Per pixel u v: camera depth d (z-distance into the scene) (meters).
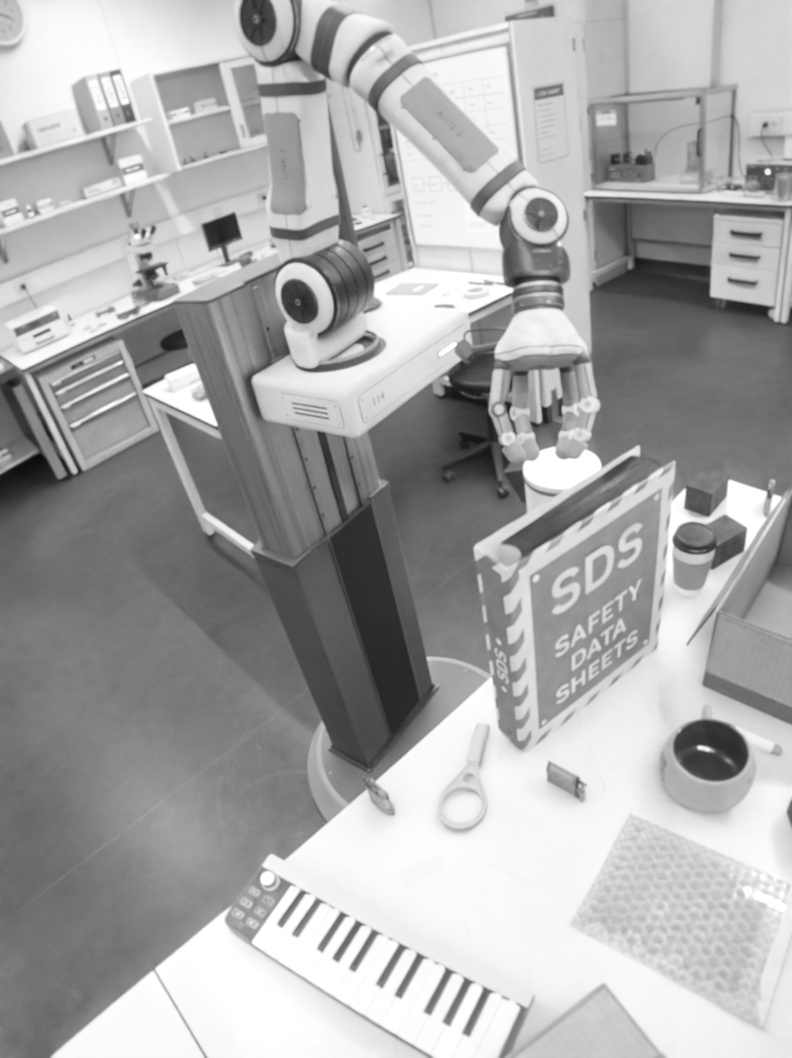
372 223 4.638
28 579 3.024
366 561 1.344
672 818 0.691
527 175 0.674
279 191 0.812
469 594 2.380
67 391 3.630
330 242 0.890
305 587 1.212
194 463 3.656
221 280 0.984
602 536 0.684
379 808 0.777
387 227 4.987
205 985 0.631
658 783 0.730
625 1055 0.438
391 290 3.019
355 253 0.895
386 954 0.608
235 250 4.750
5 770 2.072
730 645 0.739
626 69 4.200
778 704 0.744
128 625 2.596
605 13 3.854
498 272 2.969
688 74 3.927
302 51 0.681
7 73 3.320
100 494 3.590
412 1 4.874
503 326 3.136
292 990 0.616
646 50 4.028
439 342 1.004
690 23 3.739
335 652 1.337
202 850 1.730
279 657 2.298
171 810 1.853
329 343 0.948
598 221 4.589
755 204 3.471
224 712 2.134
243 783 1.894
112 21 3.566
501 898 0.660
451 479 2.999
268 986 0.623
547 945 0.611
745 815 0.673
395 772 0.815
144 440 4.073
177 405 2.382
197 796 1.880
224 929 0.680
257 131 4.462
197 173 4.320
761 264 3.706
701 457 2.796
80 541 3.214
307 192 0.803
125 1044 0.591
